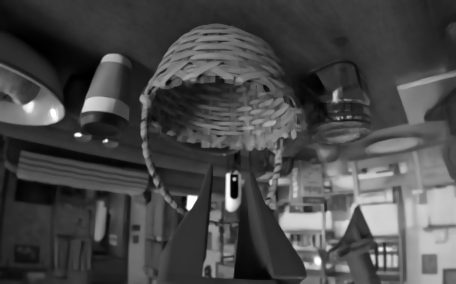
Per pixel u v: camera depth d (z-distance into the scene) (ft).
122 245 17.646
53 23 0.790
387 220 8.154
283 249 0.422
